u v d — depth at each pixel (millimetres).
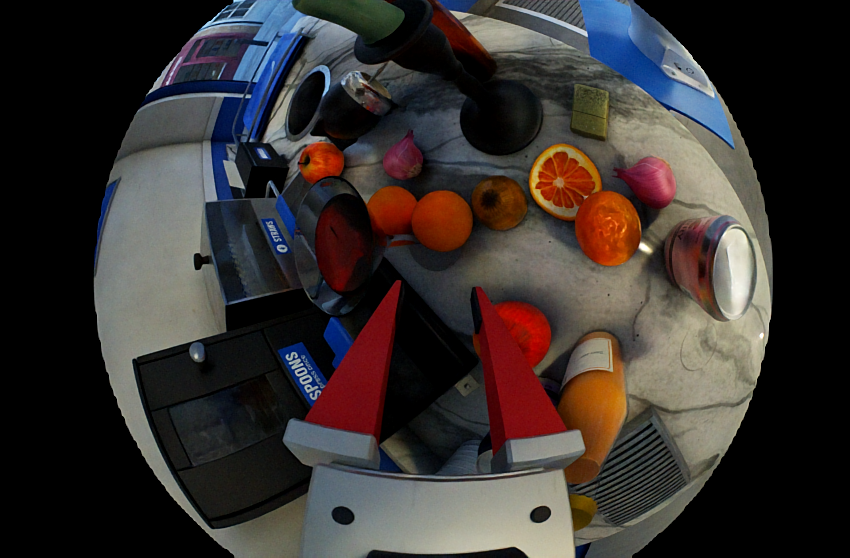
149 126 313
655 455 164
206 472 103
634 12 97
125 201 247
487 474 71
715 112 134
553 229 240
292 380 237
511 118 222
